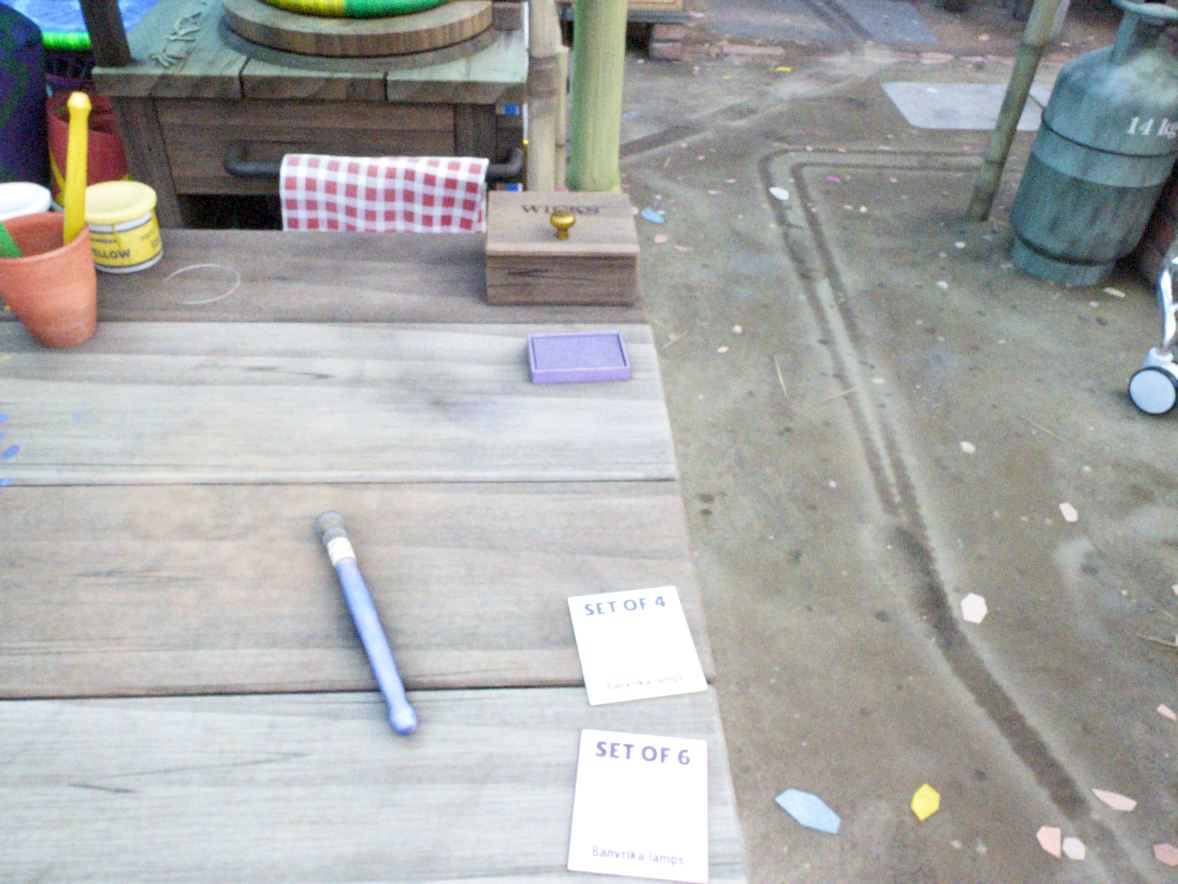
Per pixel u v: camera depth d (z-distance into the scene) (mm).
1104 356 2219
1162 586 1678
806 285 2403
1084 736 1439
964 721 1450
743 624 1574
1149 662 1550
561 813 477
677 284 2379
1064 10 3867
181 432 682
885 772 1379
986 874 1271
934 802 1342
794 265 2476
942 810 1338
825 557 1696
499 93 1185
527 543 615
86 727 501
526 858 459
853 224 2665
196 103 1182
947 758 1401
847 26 4008
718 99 3332
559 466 673
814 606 1609
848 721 1441
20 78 1259
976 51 3844
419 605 573
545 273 808
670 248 2517
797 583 1647
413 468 664
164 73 1147
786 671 1506
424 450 679
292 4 1180
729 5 4159
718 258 2488
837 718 1445
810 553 1702
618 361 753
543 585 589
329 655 543
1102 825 1331
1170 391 1995
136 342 763
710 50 3726
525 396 731
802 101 3350
